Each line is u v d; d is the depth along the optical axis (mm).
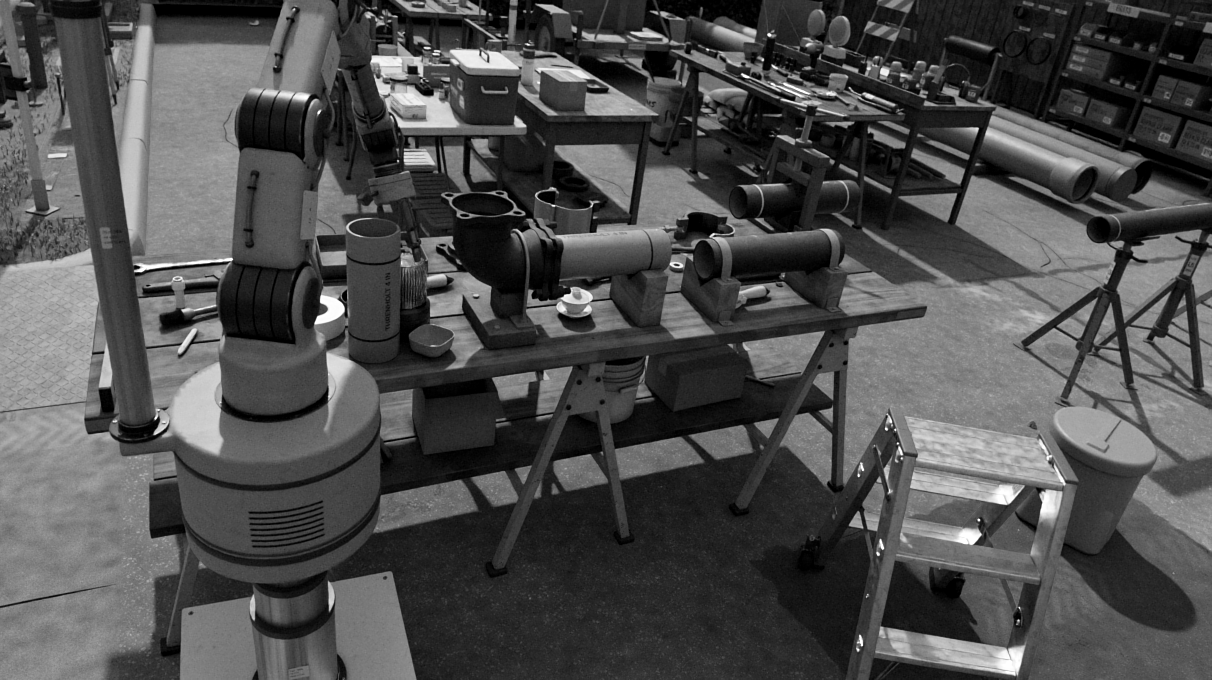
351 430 1366
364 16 1575
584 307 2307
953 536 2479
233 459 1271
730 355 2947
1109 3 8317
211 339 2013
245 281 1296
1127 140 8898
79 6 1000
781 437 2791
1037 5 9210
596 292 2492
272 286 1296
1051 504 2020
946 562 2020
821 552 2613
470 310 2229
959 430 2138
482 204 2124
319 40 1355
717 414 2873
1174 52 7786
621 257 2234
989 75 9906
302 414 1386
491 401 2444
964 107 5436
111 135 1096
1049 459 2055
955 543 2086
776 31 6709
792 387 3096
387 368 1991
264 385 1340
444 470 2440
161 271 2282
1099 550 2903
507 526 2475
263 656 1620
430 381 2012
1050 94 8990
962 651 2086
